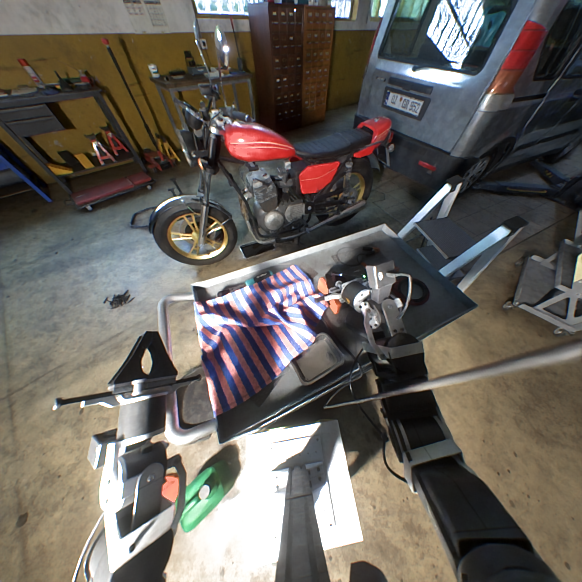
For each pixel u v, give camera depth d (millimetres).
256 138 1125
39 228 2092
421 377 320
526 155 2546
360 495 965
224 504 939
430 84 1793
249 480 649
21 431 1088
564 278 1338
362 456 1050
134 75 2558
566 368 1337
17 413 1136
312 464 651
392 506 945
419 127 2009
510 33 1359
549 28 1314
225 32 2877
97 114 2549
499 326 1512
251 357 497
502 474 1018
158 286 1677
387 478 1002
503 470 1027
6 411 1140
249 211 1507
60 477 984
